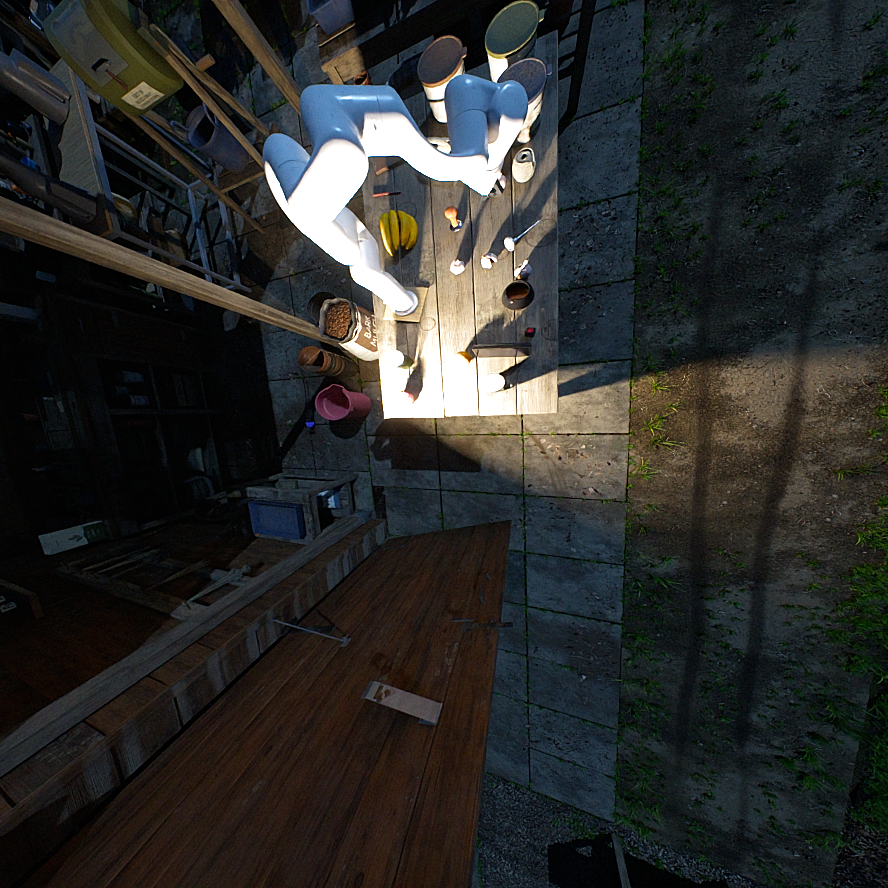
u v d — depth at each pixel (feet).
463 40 3.812
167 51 3.841
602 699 6.041
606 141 4.476
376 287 2.695
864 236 3.753
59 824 2.122
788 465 4.405
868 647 4.400
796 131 3.810
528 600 6.232
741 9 3.789
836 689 4.666
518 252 2.912
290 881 1.555
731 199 4.118
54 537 5.504
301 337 7.101
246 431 8.339
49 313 5.454
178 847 1.871
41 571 5.164
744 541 4.761
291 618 4.243
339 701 2.649
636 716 5.822
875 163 3.624
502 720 7.000
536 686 6.523
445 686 2.472
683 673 5.426
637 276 4.638
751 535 4.714
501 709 6.956
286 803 1.939
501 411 3.242
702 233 4.289
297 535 5.612
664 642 5.437
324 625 4.031
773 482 4.502
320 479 7.687
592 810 6.573
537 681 6.492
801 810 5.130
